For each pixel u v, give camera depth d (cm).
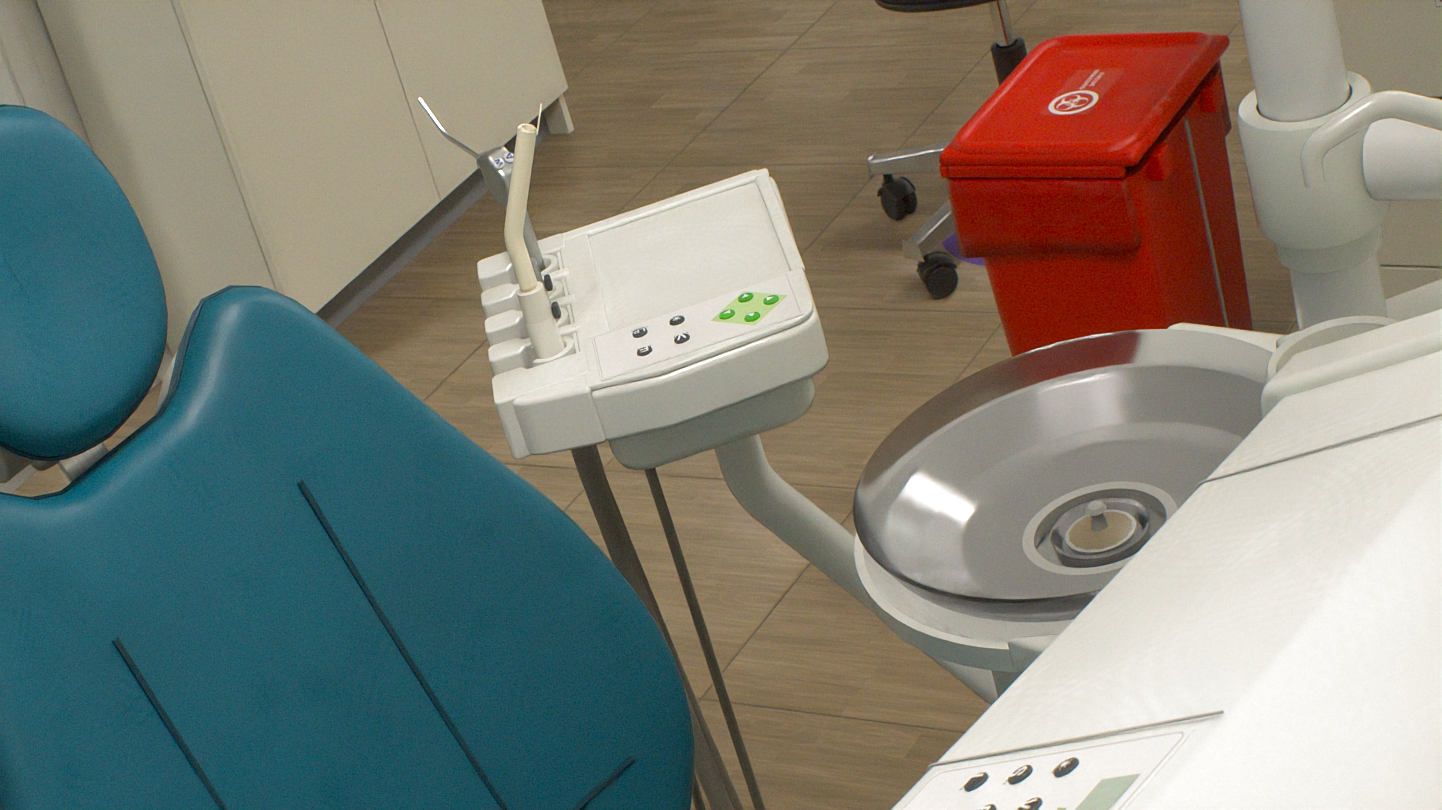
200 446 169.4
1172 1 465.9
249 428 171.1
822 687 325.6
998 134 317.6
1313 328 165.6
